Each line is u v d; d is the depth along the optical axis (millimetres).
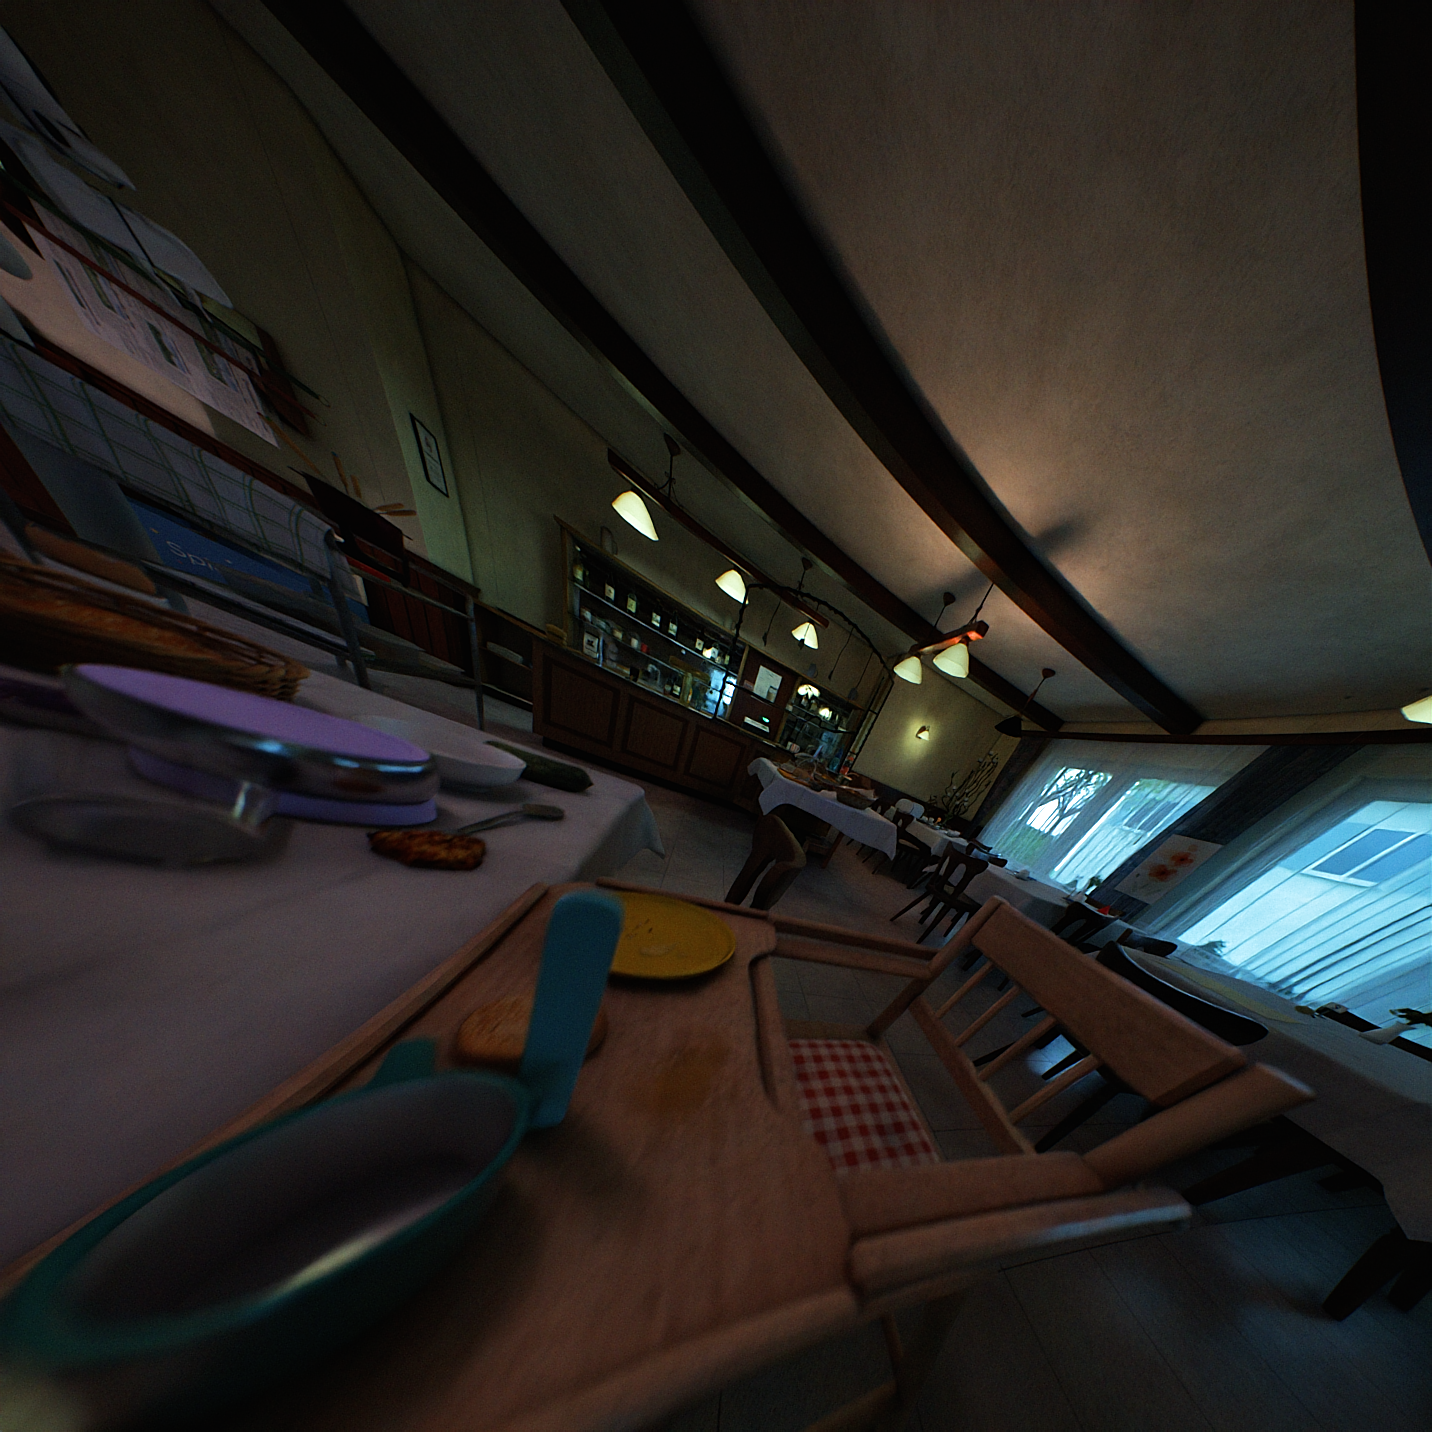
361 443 3362
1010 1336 853
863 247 1763
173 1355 108
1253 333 1510
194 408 3260
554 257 2609
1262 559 2059
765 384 2418
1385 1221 1896
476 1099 164
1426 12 1078
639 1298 171
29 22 2869
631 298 2513
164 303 3067
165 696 346
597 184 2186
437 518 3694
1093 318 1603
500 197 2536
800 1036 615
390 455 3395
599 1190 193
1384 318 1314
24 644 439
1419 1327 1429
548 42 1946
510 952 301
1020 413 1896
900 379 2018
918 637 3899
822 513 3070
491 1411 145
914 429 2099
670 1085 251
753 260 1835
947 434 2106
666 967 341
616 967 316
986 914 567
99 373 3176
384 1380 145
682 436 2932
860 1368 719
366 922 299
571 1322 161
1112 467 1921
